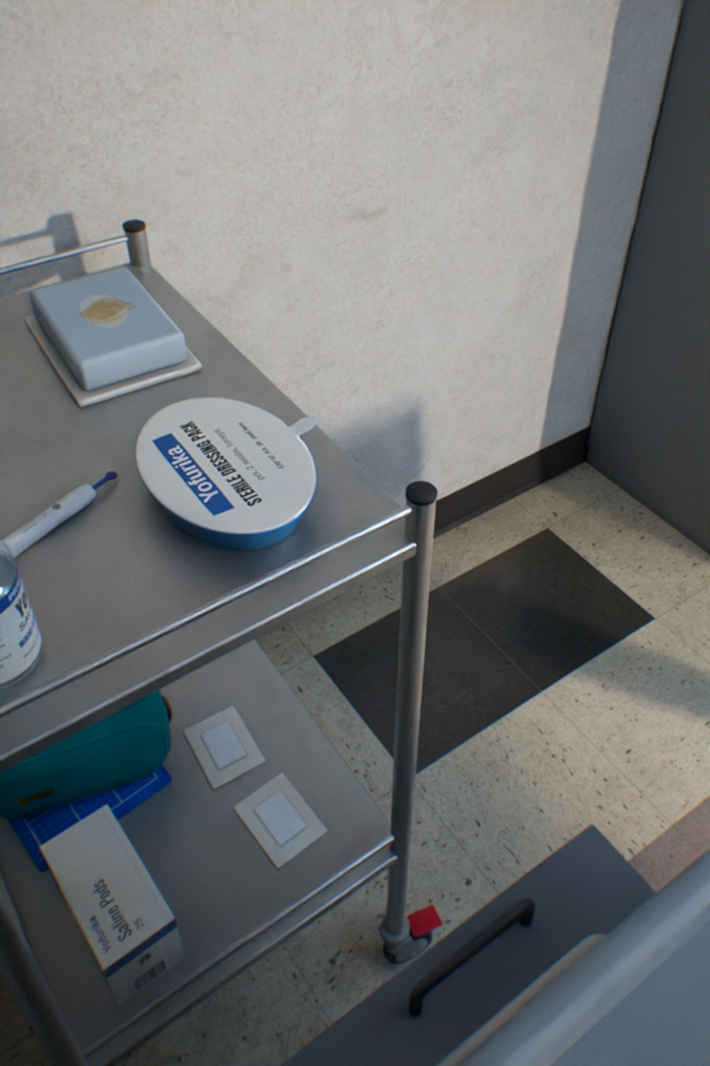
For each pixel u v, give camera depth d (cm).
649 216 177.9
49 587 73.9
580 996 33.7
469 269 161.3
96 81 106.9
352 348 154.8
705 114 160.2
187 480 78.6
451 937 60.3
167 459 80.6
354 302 149.3
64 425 89.4
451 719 166.1
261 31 115.3
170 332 94.2
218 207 125.0
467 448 190.9
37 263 105.8
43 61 102.4
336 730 163.9
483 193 153.2
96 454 86.2
